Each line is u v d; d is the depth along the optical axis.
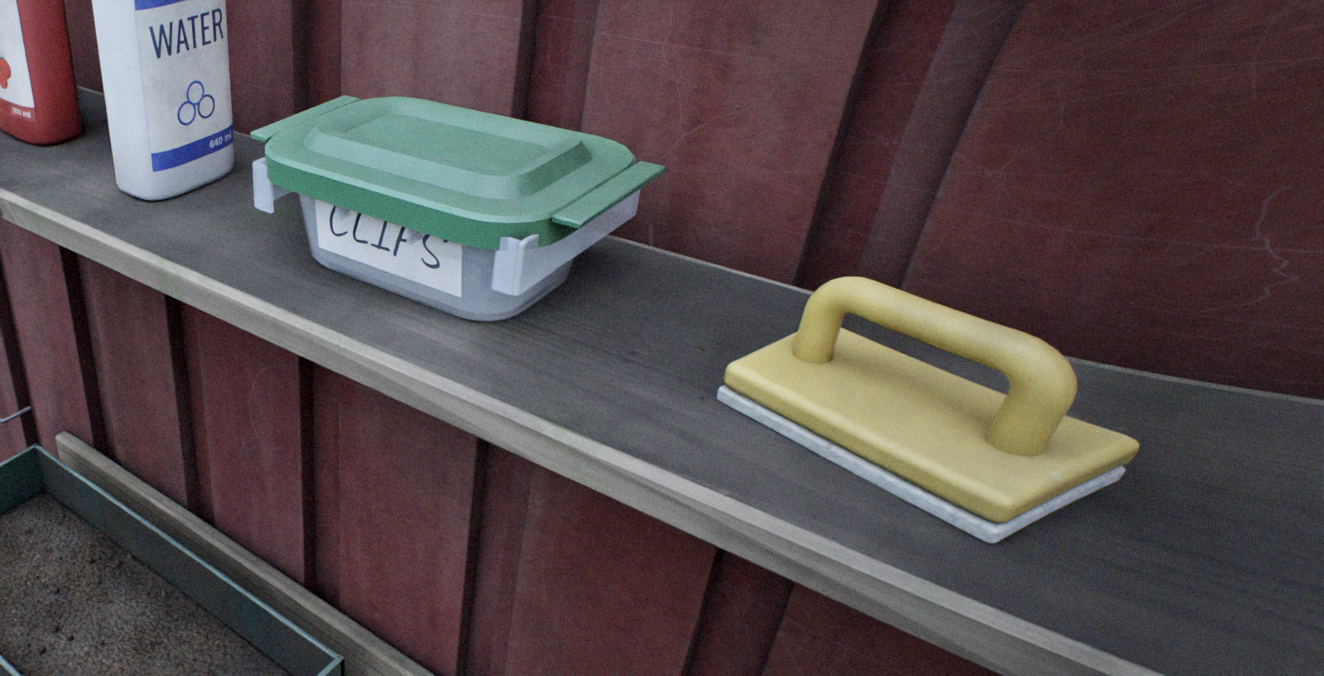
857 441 0.352
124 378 1.021
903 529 0.333
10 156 0.700
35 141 0.710
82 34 0.822
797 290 0.476
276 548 0.945
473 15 0.552
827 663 0.563
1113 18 0.377
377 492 0.795
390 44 0.601
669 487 0.362
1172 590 0.311
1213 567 0.320
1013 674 0.304
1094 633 0.297
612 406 0.402
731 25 0.457
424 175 0.445
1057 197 0.403
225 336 0.857
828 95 0.440
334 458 0.847
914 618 0.316
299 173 0.474
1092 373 0.406
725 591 0.615
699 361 0.427
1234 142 0.375
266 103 0.699
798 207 0.469
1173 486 0.349
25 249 1.055
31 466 1.094
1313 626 0.304
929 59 0.426
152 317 0.930
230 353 0.862
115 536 1.033
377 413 0.754
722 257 0.507
